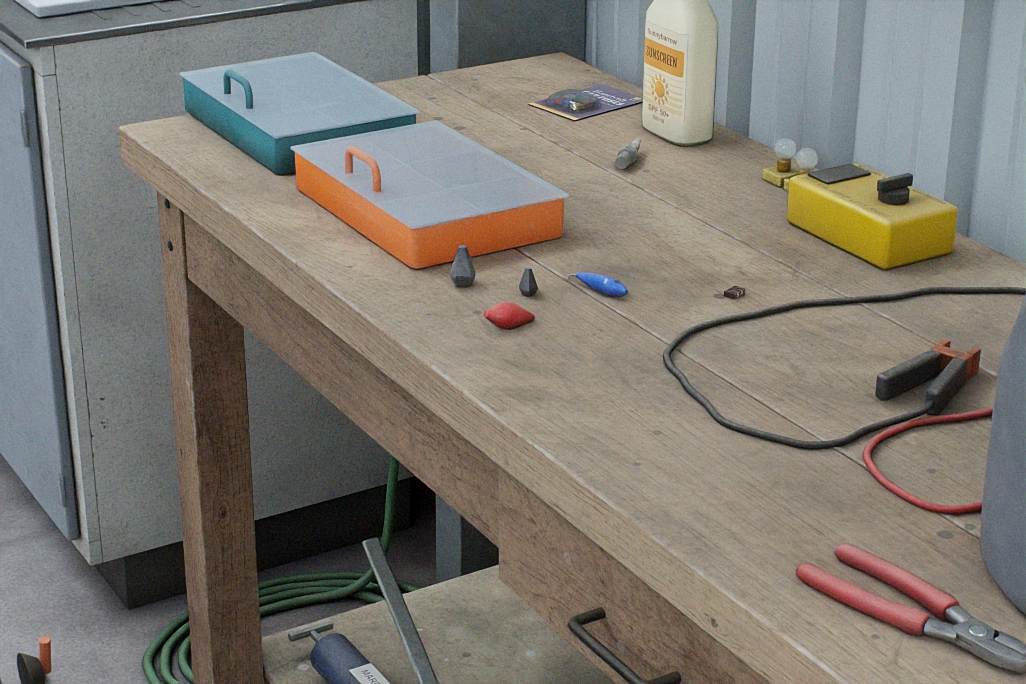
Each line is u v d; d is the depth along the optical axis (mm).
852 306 1749
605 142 2158
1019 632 1268
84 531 2846
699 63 2104
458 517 2766
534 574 1582
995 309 1745
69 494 2832
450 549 2812
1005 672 1226
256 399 2903
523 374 1616
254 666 2460
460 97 2305
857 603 1282
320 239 1889
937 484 1449
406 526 3158
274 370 2901
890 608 1267
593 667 2475
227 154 2114
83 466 2790
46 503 2923
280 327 1994
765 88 2268
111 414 2783
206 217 2018
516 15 2504
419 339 1679
